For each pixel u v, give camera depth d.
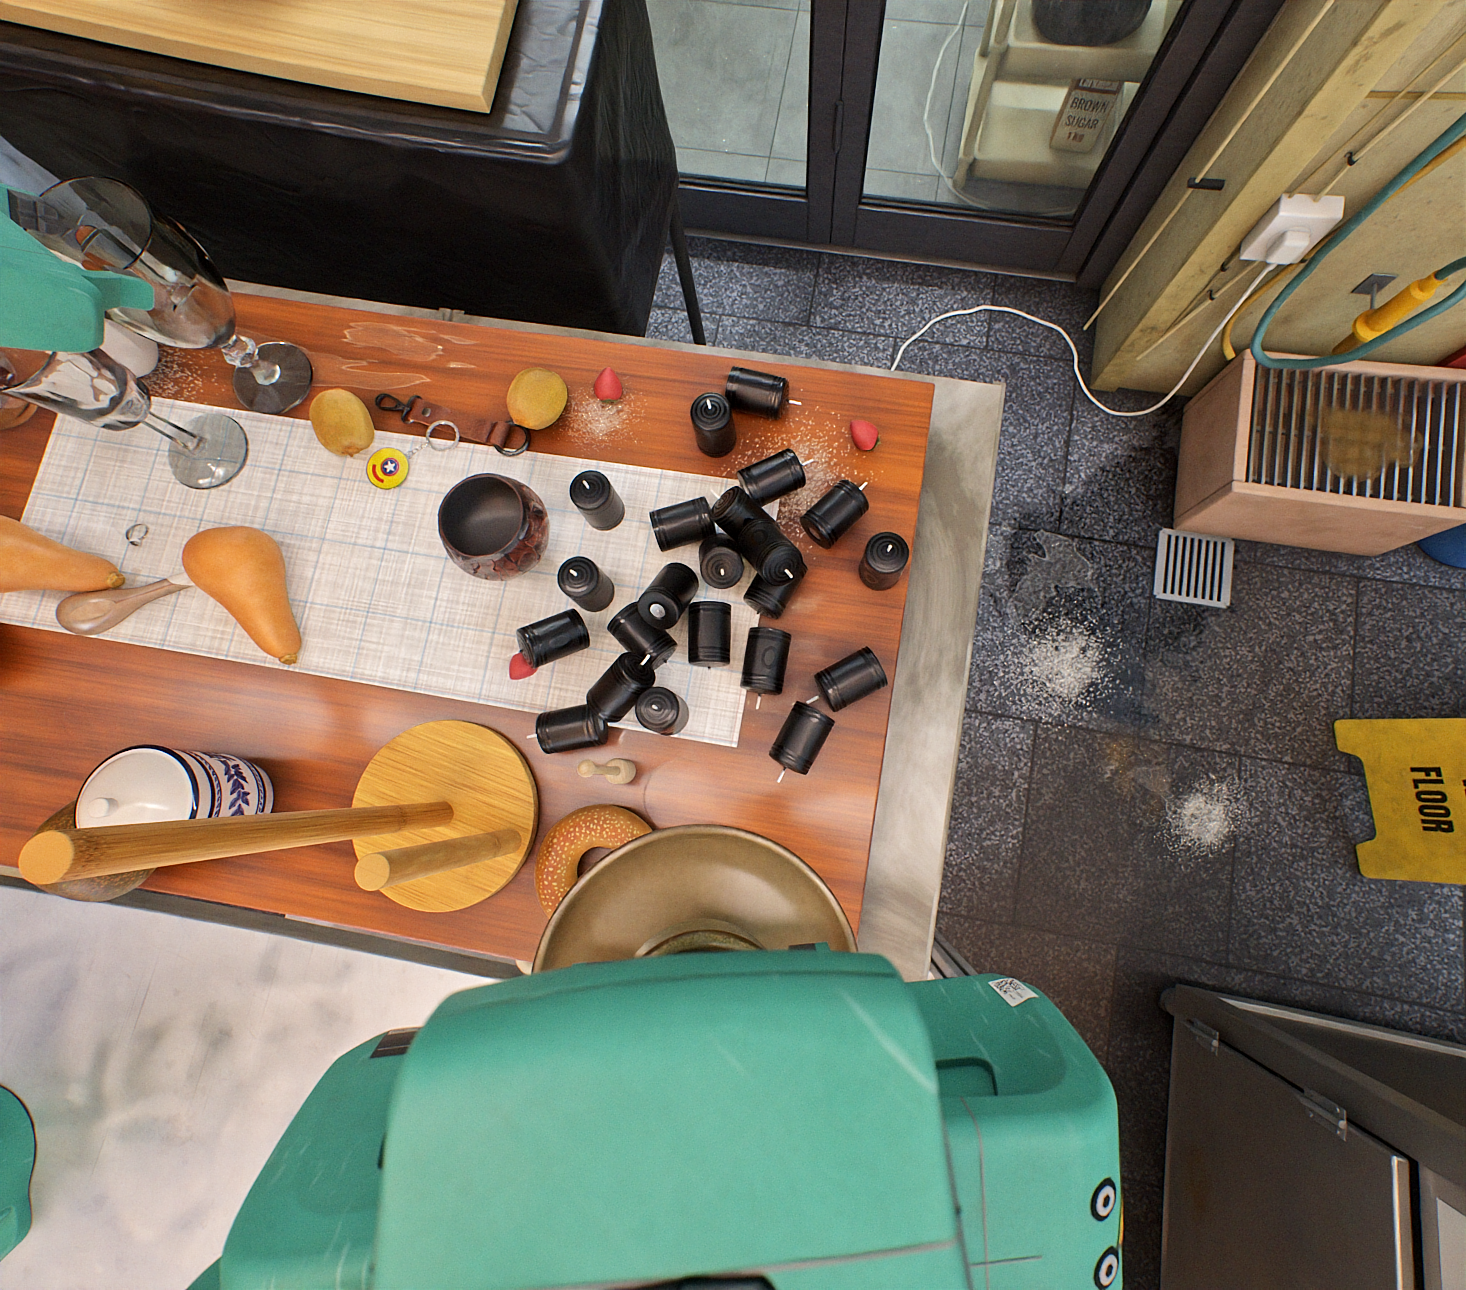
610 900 0.272
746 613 0.586
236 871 0.572
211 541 0.546
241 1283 0.127
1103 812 1.345
